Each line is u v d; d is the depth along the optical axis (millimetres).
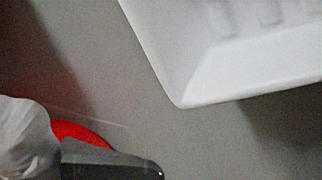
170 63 340
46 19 413
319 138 385
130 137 439
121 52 405
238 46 342
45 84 442
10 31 429
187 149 426
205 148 420
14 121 254
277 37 332
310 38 320
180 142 425
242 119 398
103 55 411
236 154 414
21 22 421
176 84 343
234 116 399
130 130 436
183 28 344
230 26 339
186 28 345
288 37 328
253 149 407
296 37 325
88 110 440
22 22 421
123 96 423
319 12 318
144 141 436
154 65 338
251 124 398
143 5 329
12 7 418
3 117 254
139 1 327
